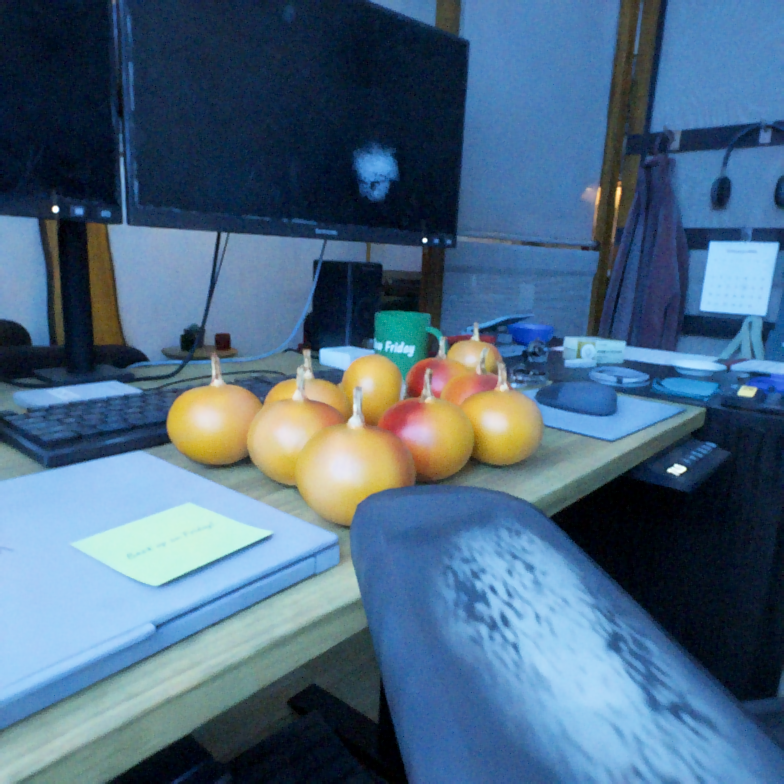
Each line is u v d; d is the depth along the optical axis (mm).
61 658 239
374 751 1121
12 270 2099
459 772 121
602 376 979
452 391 604
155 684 255
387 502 248
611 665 153
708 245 1563
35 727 229
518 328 1330
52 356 1231
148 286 2471
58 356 1240
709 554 877
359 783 954
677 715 137
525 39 1392
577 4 1473
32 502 380
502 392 530
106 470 439
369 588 201
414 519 233
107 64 648
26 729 228
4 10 562
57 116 614
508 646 159
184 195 730
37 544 327
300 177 826
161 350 2451
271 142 789
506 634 164
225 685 271
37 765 214
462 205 1372
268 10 754
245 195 780
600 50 1561
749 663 862
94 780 231
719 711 140
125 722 237
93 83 639
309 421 444
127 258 2387
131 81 670
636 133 1649
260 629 295
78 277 790
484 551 210
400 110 913
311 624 307
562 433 671
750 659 861
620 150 1669
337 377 811
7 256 2081
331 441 384
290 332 3066
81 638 251
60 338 2157
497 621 170
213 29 715
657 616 939
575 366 1110
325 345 1113
